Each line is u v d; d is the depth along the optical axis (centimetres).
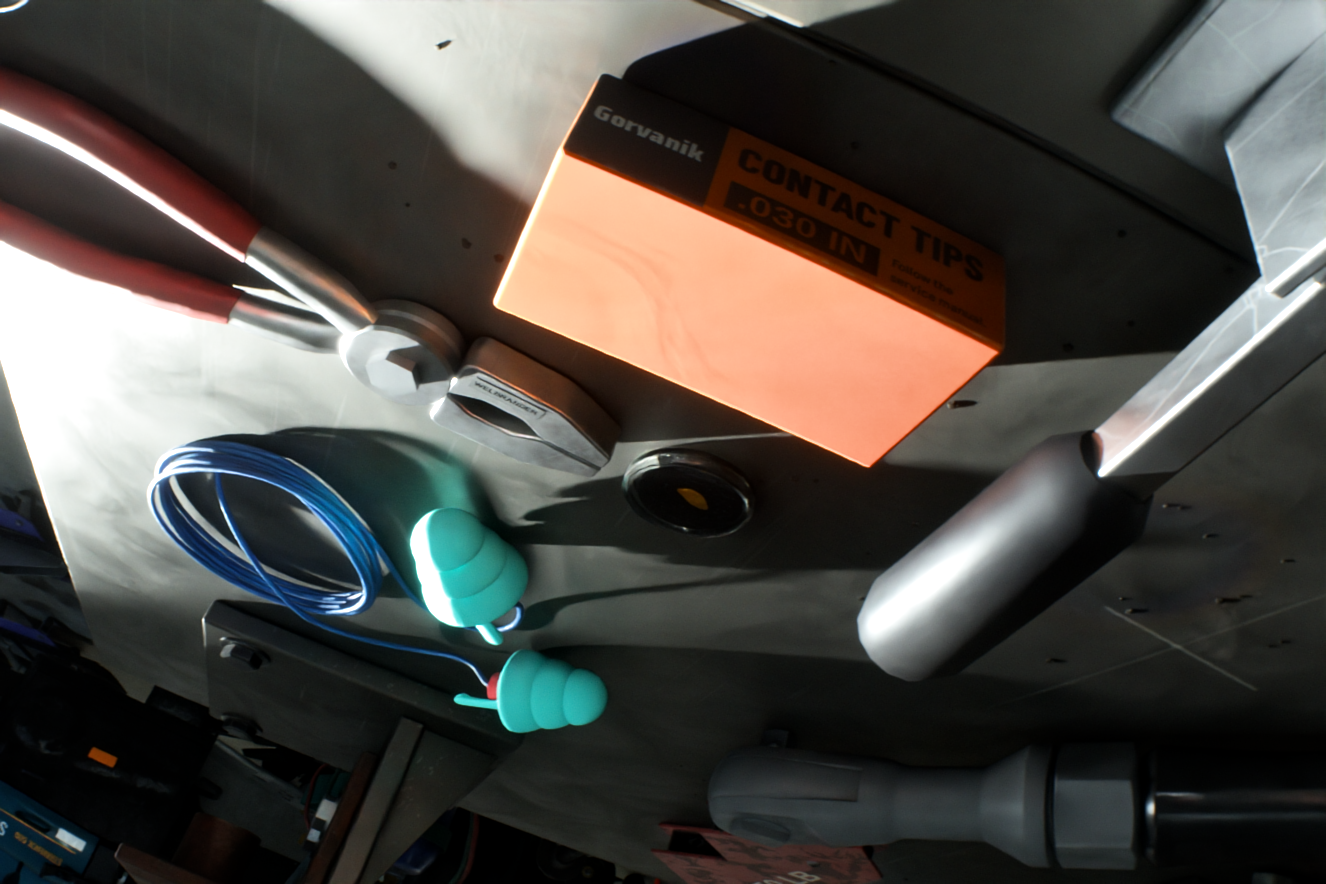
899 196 15.8
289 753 307.7
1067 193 14.5
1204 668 23.2
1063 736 28.5
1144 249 14.7
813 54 14.2
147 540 38.8
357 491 30.0
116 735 266.7
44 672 287.3
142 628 48.5
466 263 20.6
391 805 40.2
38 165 22.1
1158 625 22.5
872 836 29.9
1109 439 12.8
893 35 12.7
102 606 47.9
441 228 20.0
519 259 16.5
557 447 23.1
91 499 37.3
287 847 291.6
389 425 26.6
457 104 17.3
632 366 21.6
